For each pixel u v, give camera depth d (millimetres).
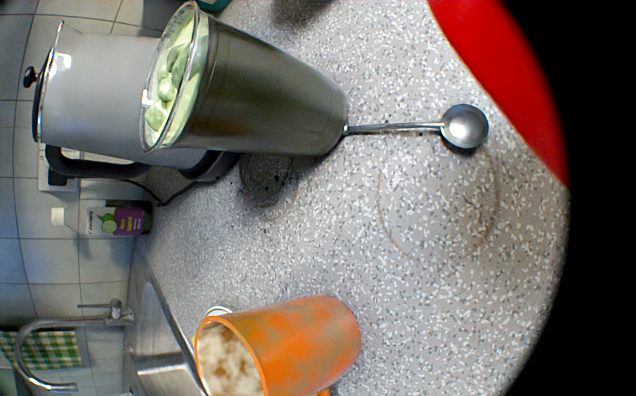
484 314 117
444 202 148
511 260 108
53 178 428
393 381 160
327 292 218
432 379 136
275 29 271
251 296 294
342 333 176
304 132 183
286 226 257
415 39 154
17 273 500
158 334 711
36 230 486
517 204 107
